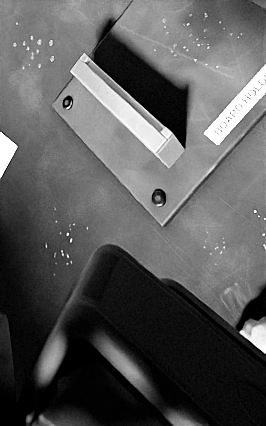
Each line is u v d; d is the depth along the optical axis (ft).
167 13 1.254
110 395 0.306
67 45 1.425
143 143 1.144
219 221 1.073
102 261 0.356
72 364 0.316
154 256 1.121
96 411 0.313
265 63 1.096
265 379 0.332
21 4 1.574
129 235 1.164
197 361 0.315
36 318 1.231
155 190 1.136
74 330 0.311
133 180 1.170
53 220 1.281
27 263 1.287
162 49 1.231
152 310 0.333
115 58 1.295
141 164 1.171
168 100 1.183
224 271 1.043
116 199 1.206
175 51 1.211
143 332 0.313
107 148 1.230
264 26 1.121
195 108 1.144
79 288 0.331
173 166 1.131
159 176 1.141
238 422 0.292
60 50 1.433
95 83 1.151
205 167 1.094
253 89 1.091
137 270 0.361
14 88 1.486
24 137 1.410
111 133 1.236
